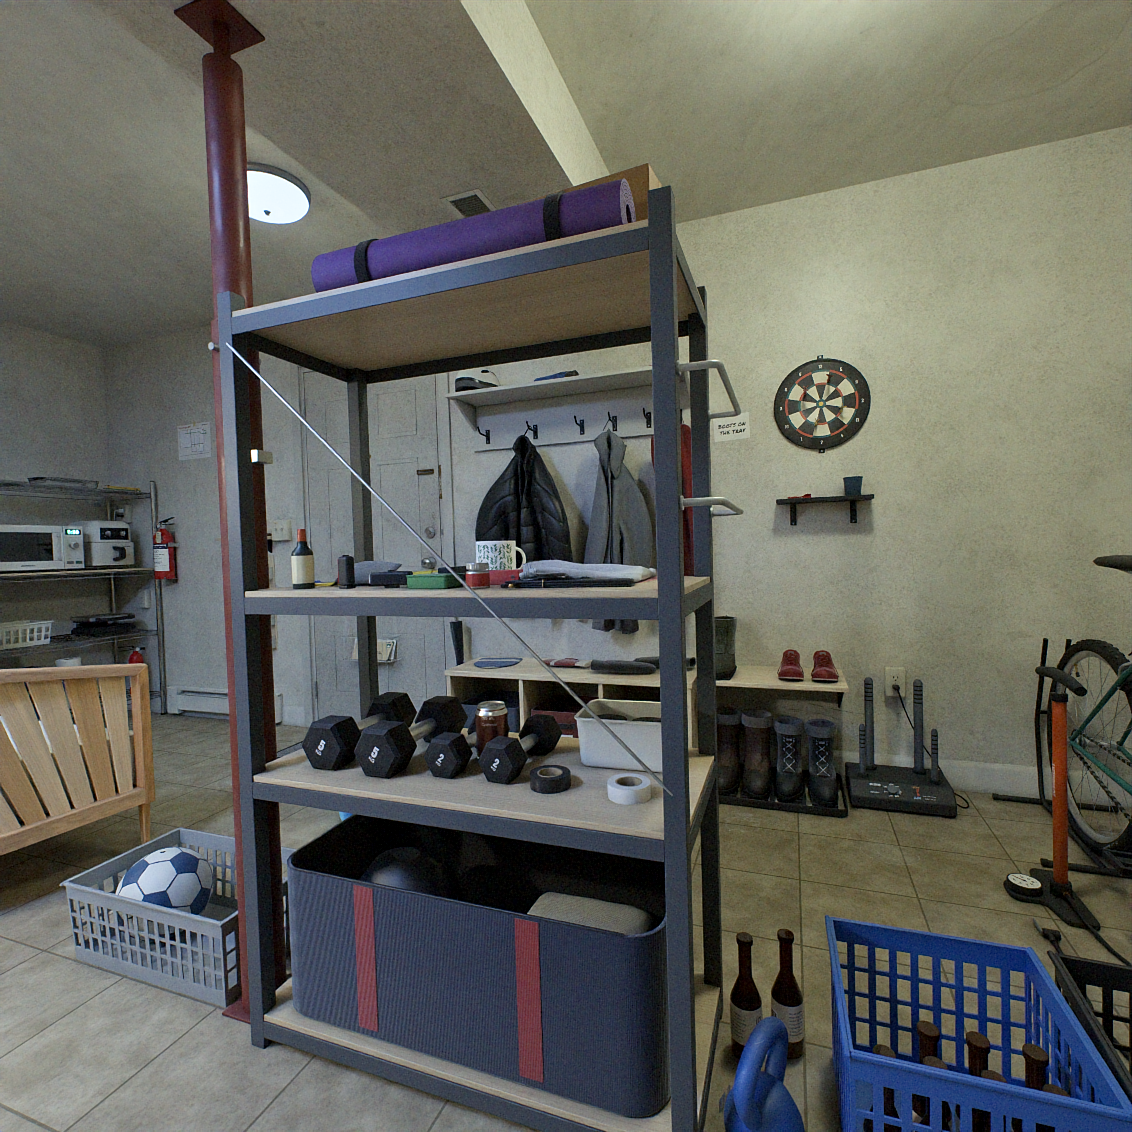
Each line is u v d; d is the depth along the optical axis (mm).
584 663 2651
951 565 2344
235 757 1289
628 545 2632
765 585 2588
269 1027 1208
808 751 2545
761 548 2588
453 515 3106
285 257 2856
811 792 2292
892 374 2390
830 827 2082
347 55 1375
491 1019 1053
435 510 3149
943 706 2371
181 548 3811
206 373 3679
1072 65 1830
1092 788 2205
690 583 1031
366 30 1311
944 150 2212
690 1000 905
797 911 1616
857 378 2423
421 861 1306
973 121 2063
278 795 1177
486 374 2804
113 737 1935
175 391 3777
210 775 2760
